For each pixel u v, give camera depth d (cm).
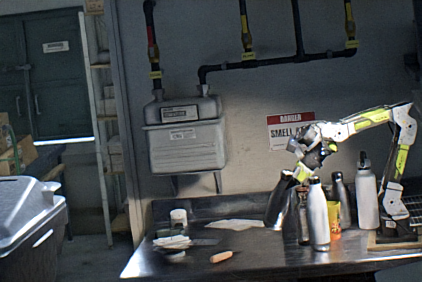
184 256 320.7
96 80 707.9
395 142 301.8
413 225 310.9
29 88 716.2
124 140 380.8
